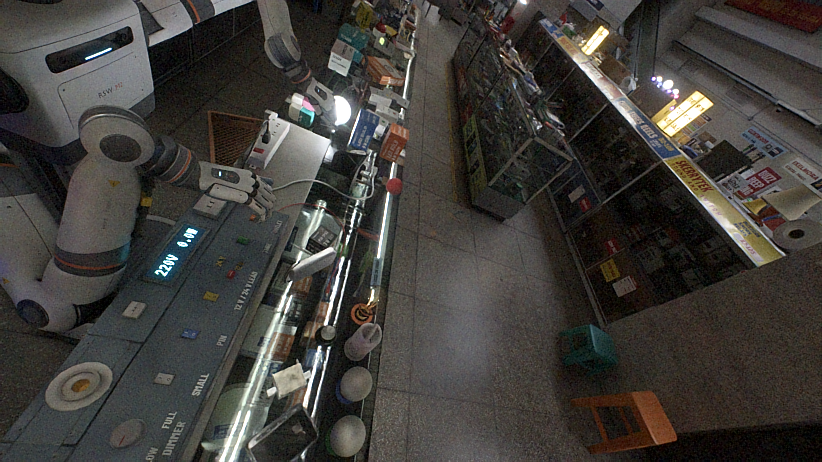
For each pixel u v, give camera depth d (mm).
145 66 671
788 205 2176
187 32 2021
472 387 1821
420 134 3398
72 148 576
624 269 2827
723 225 2252
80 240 397
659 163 2851
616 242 3009
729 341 1808
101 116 350
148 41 669
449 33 7048
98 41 539
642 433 1746
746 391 1678
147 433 397
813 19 7825
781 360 1600
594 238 3260
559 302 2799
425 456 1468
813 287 1583
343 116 1007
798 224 2026
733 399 1713
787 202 2181
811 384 1488
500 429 1749
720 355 1824
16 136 529
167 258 523
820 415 1435
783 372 1581
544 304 2667
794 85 7786
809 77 7571
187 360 460
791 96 7768
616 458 2044
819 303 1548
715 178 2582
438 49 5796
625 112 3451
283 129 905
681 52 11022
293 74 750
